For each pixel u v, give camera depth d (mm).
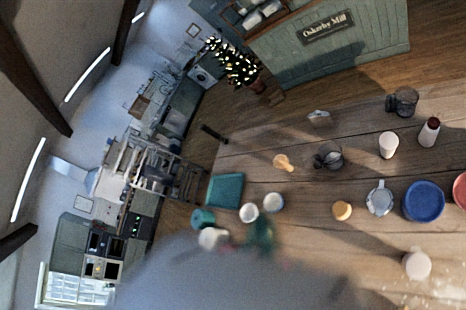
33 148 1375
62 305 1571
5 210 883
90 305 2047
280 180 686
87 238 2138
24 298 1021
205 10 2798
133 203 2972
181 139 4210
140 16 2629
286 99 2020
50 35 789
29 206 1532
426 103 312
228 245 610
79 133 2645
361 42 1112
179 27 3292
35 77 768
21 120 933
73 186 2448
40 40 703
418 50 808
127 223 2798
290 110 1888
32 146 1334
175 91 3976
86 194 2647
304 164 631
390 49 997
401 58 956
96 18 1355
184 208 2711
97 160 2931
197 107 4555
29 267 1312
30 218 1595
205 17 2976
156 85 4171
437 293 136
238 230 726
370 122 475
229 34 3353
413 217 225
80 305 1866
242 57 2075
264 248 103
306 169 615
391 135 327
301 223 533
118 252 2711
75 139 2570
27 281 1187
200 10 2807
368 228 360
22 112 908
